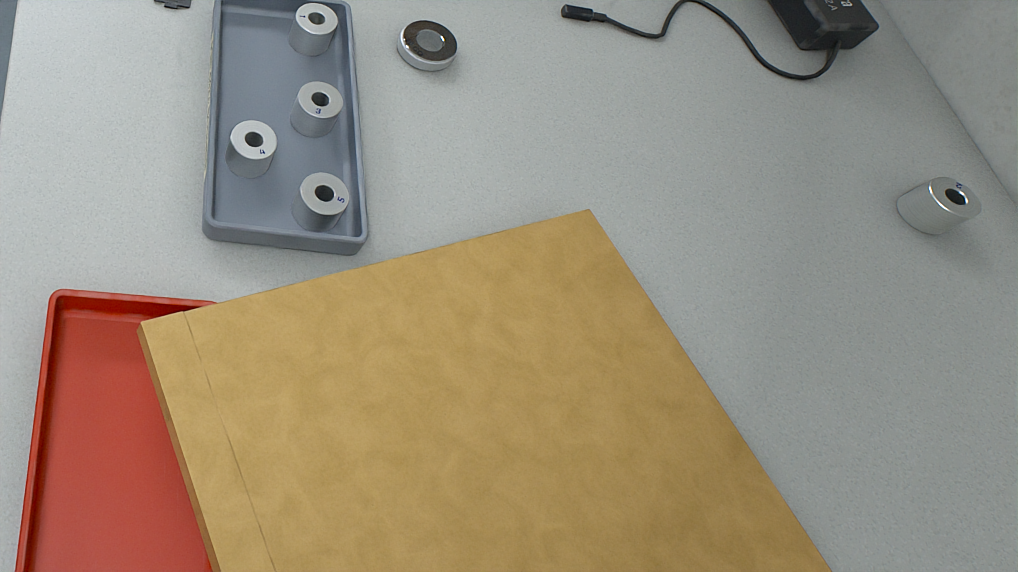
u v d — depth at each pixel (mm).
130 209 507
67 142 533
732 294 488
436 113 557
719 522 397
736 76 585
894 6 627
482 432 407
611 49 596
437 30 584
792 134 558
